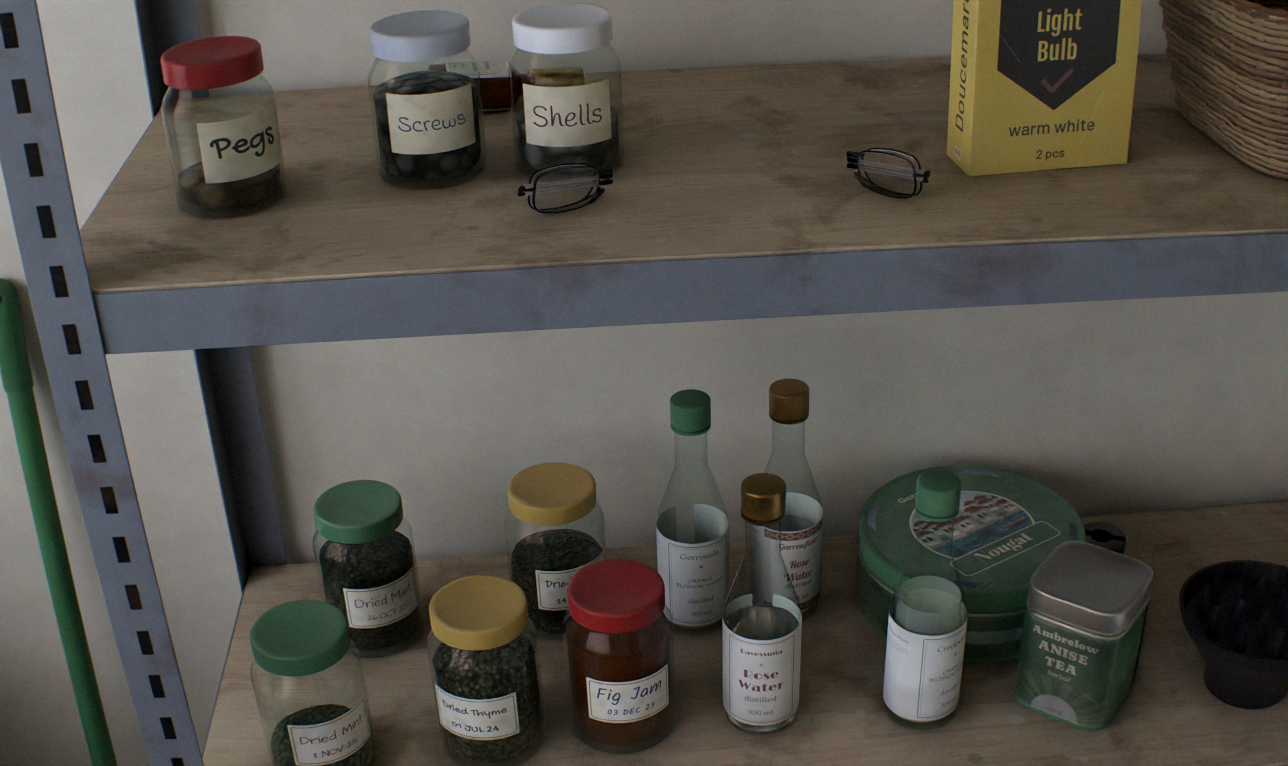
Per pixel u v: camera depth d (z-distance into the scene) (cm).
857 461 140.6
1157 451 142.1
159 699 102.1
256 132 94.9
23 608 143.8
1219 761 112.7
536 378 134.7
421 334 90.3
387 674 126.0
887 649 117.1
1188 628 116.4
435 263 89.3
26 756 152.9
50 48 118.1
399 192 99.2
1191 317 135.4
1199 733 115.6
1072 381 137.9
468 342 132.7
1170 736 115.5
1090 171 98.9
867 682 123.2
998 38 94.3
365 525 122.1
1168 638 126.1
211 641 146.7
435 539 142.2
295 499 139.4
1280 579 119.5
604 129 98.5
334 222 95.3
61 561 135.7
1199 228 90.6
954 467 137.3
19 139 82.8
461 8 118.8
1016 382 137.6
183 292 88.2
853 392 137.1
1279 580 119.6
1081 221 91.9
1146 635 126.6
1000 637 123.2
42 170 83.8
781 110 110.6
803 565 127.5
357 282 88.5
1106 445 141.4
